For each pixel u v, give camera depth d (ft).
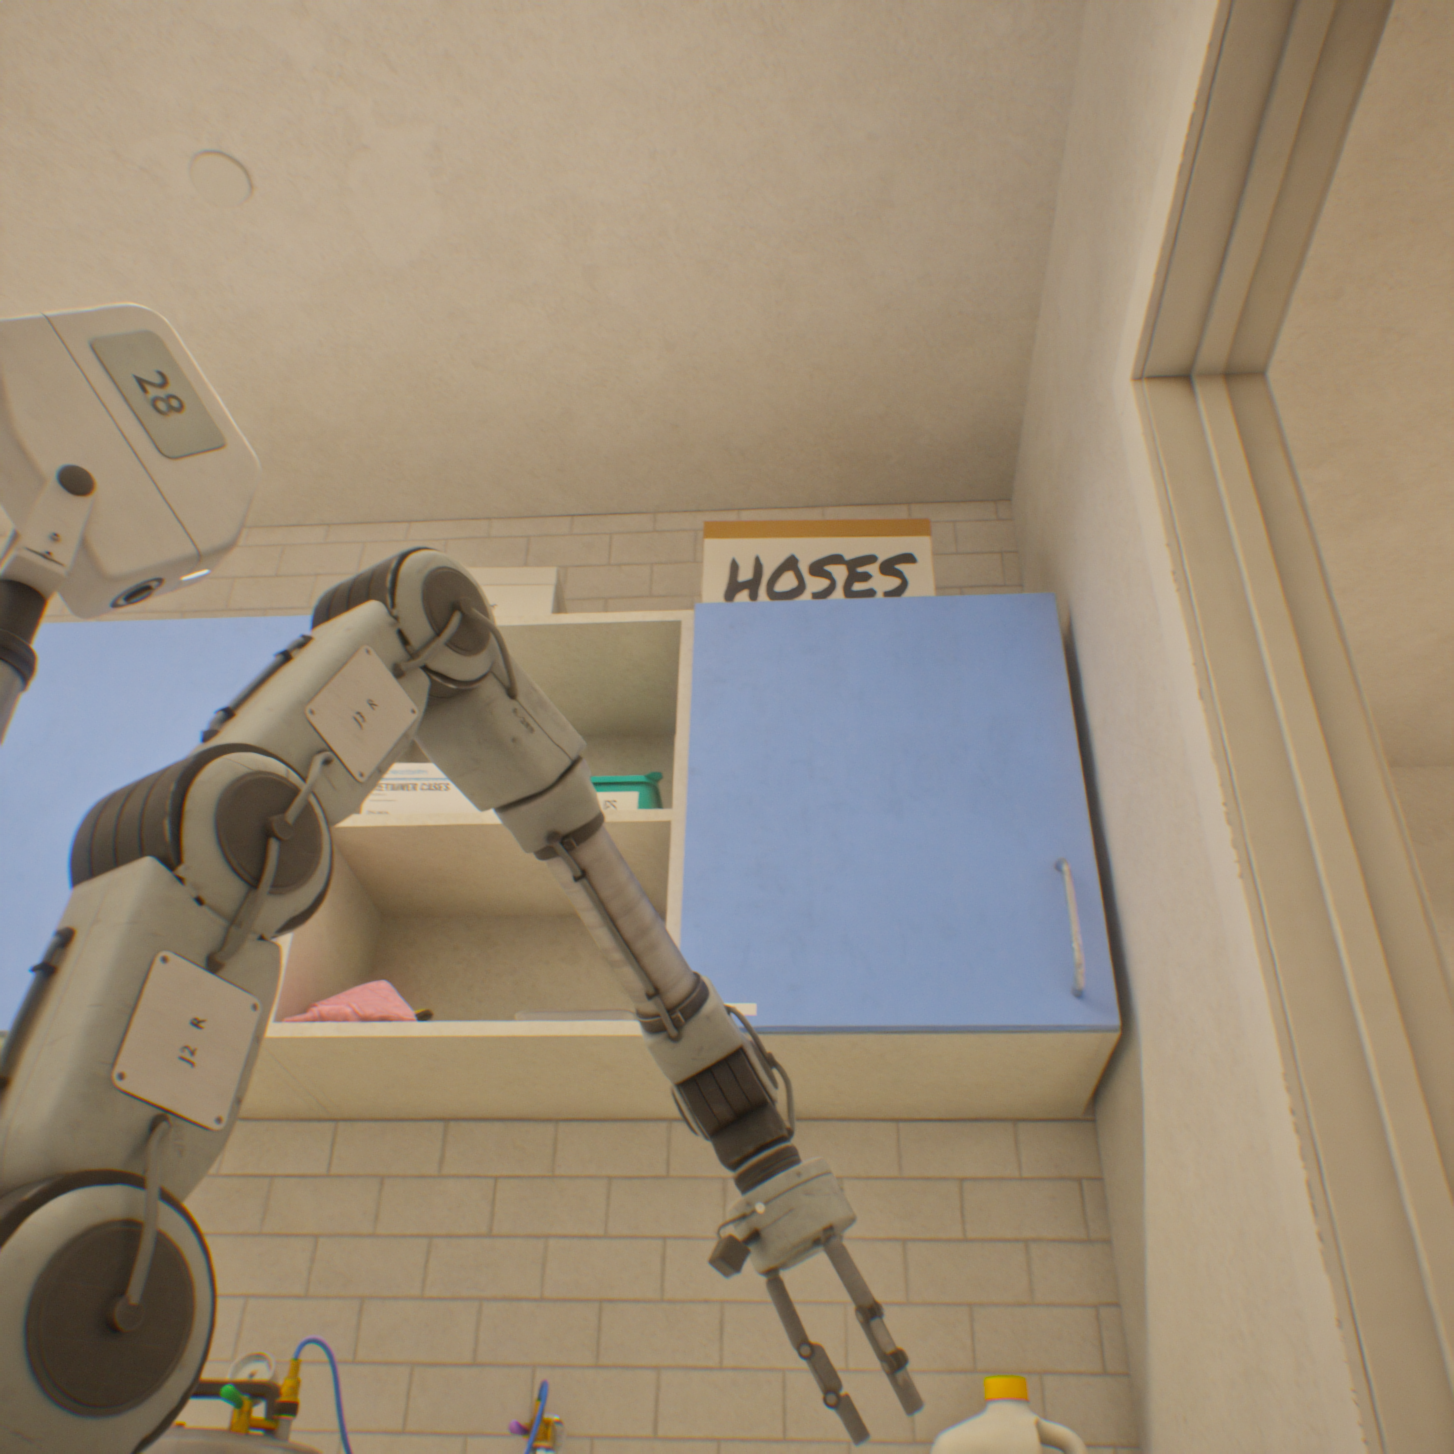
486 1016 6.086
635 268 6.441
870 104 5.717
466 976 6.207
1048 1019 4.838
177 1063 2.306
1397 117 5.706
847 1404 3.592
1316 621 3.928
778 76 5.624
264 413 7.282
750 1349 5.262
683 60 5.577
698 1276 5.431
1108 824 5.278
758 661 5.857
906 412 7.160
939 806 5.373
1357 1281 2.919
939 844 5.276
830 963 5.027
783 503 7.765
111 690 6.052
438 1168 5.765
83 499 3.349
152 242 6.387
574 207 6.171
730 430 7.300
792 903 5.181
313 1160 5.826
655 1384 5.219
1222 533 4.145
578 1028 5.022
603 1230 5.564
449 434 7.377
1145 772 4.657
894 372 6.934
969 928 5.063
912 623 5.909
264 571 7.832
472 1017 6.089
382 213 6.223
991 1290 5.315
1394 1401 2.785
